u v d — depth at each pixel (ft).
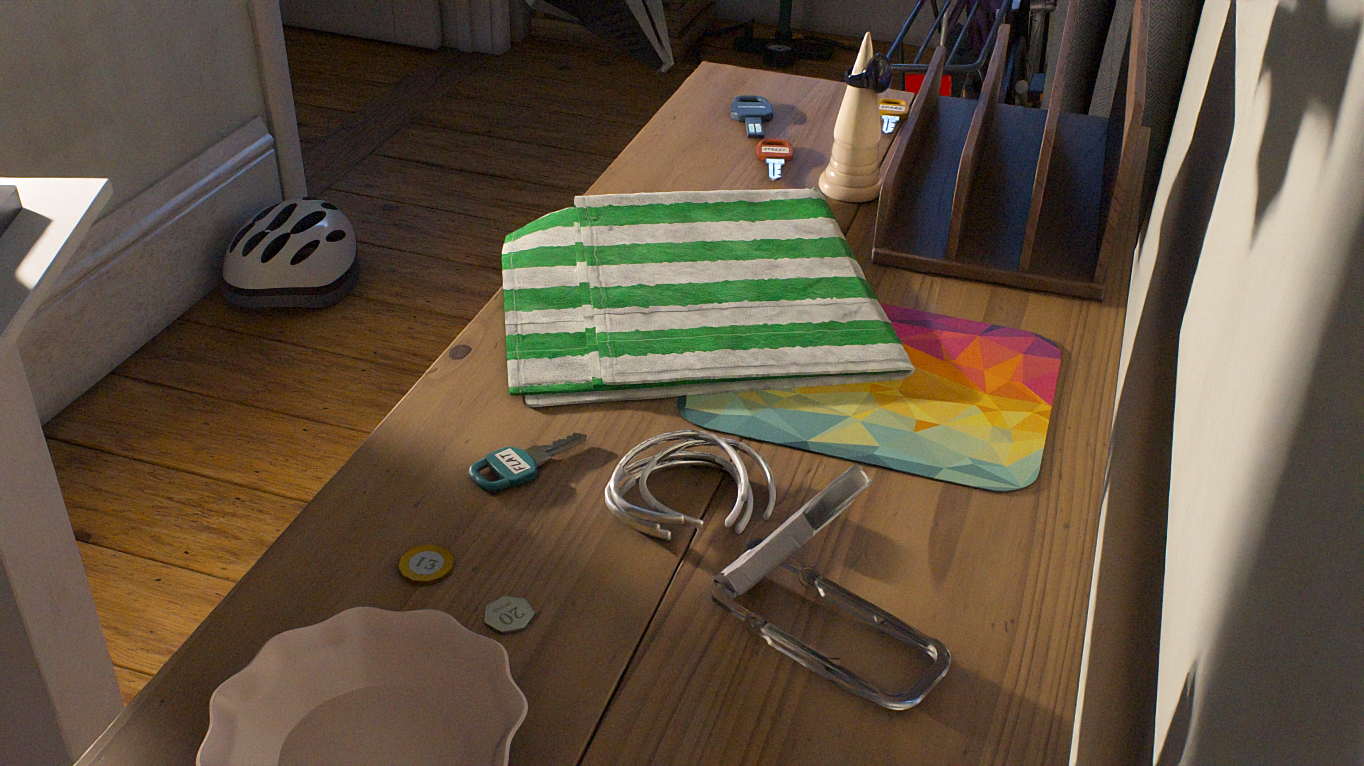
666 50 2.086
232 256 7.233
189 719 1.667
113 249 6.706
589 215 2.727
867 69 2.726
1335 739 0.881
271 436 6.474
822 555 1.944
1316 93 1.523
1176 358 2.464
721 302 2.460
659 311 2.432
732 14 11.326
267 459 6.327
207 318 7.319
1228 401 1.686
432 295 7.581
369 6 10.529
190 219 7.243
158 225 7.023
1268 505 1.277
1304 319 1.298
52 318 6.407
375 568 1.897
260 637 1.783
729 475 2.090
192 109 7.206
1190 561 1.720
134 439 6.426
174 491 6.122
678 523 1.946
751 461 2.120
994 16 6.940
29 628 3.134
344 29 10.718
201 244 7.378
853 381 2.295
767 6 11.193
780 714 1.698
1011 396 2.279
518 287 2.510
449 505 2.013
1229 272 1.957
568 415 2.208
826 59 10.680
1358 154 1.212
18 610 3.094
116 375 6.858
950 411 2.239
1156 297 3.285
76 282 6.530
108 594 5.572
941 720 1.698
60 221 2.904
